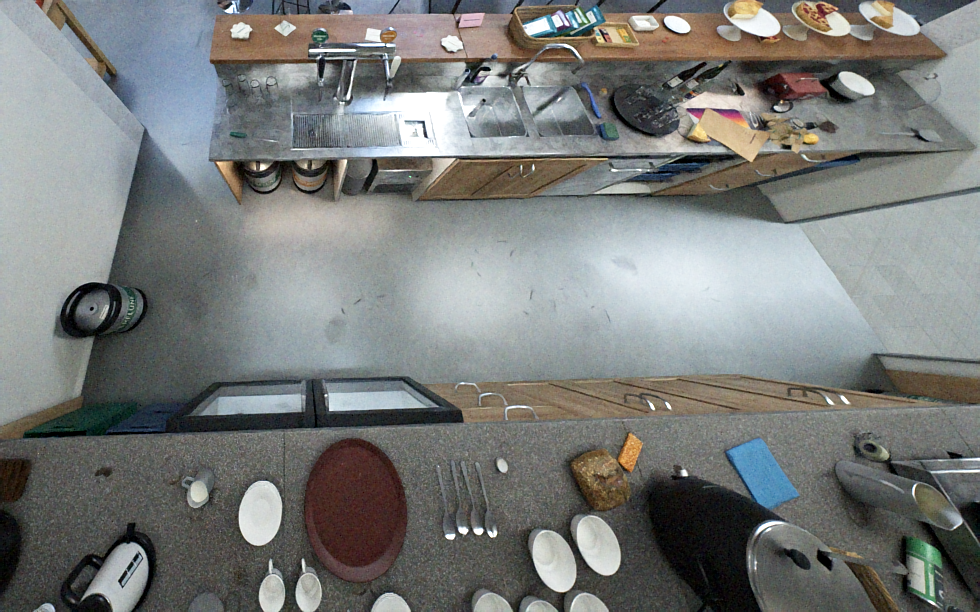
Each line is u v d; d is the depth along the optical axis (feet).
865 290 7.683
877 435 3.943
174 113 9.596
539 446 3.962
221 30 6.209
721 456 3.948
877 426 4.106
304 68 6.251
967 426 4.121
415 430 4.011
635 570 3.507
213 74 10.279
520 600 3.396
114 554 3.327
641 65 6.410
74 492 3.709
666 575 3.494
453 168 6.364
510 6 11.940
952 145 6.011
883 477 3.614
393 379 6.282
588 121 6.147
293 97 6.250
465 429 4.023
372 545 3.535
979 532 3.438
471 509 3.700
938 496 3.431
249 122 5.979
